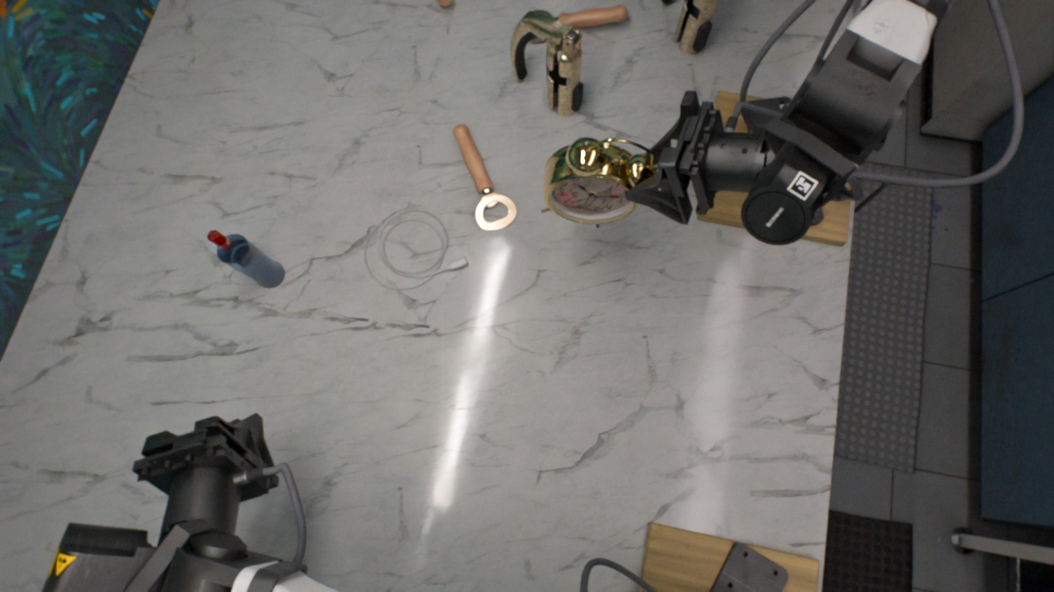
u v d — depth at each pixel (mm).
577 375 825
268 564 448
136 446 810
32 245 855
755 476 787
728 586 738
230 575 418
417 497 787
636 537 771
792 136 517
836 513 1632
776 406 810
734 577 732
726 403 812
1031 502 1389
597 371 826
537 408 814
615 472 791
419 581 761
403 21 977
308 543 775
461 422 811
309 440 808
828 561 1602
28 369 839
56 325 855
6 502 794
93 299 864
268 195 901
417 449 803
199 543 440
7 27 763
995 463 1523
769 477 787
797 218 508
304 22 979
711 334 837
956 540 1609
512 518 779
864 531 1620
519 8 980
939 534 1619
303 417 816
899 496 1645
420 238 880
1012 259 1593
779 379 819
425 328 845
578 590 756
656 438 802
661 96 934
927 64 1967
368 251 876
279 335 846
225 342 845
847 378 1725
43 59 818
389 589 759
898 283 1795
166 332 850
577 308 849
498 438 805
